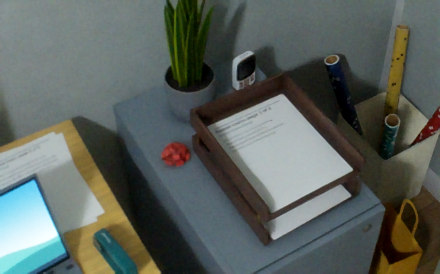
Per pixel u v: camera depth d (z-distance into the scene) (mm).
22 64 1384
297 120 1548
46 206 1160
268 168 1431
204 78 1594
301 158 1466
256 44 1870
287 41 1951
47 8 1346
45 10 1345
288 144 1490
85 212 1331
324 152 1489
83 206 1341
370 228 1529
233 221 1431
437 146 2358
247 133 1495
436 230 2350
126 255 1212
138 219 1909
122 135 1652
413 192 2413
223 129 1493
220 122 1507
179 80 1549
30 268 1167
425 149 2240
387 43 2303
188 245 1501
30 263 1164
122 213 1350
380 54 2317
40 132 1467
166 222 1601
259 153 1458
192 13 1394
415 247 2018
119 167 1799
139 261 1274
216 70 1770
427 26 2168
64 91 1512
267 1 1792
